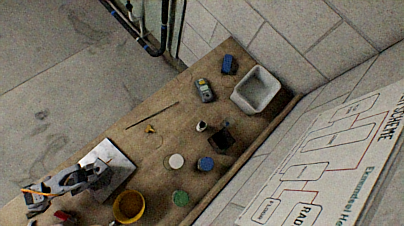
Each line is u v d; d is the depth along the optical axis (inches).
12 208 28.25
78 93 69.29
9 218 27.85
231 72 42.58
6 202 56.21
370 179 11.35
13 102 64.35
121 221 28.13
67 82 69.68
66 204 29.65
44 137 63.06
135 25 81.29
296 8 31.66
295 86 41.64
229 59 41.70
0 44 69.09
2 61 67.51
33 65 69.15
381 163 11.67
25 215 28.30
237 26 42.75
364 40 27.79
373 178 11.25
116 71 74.49
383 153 12.17
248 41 43.17
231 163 36.54
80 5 79.93
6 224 27.58
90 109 68.46
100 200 30.07
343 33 29.11
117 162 32.14
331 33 30.28
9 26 71.63
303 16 31.66
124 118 35.17
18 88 65.92
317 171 15.94
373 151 12.95
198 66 41.41
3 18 72.08
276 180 20.12
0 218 27.65
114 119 69.03
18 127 62.47
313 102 32.49
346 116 19.64
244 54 44.74
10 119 62.70
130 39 79.74
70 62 72.05
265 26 37.77
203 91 38.66
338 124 19.58
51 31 74.19
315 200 13.43
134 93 73.29
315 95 35.04
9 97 64.56
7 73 66.67
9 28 71.41
